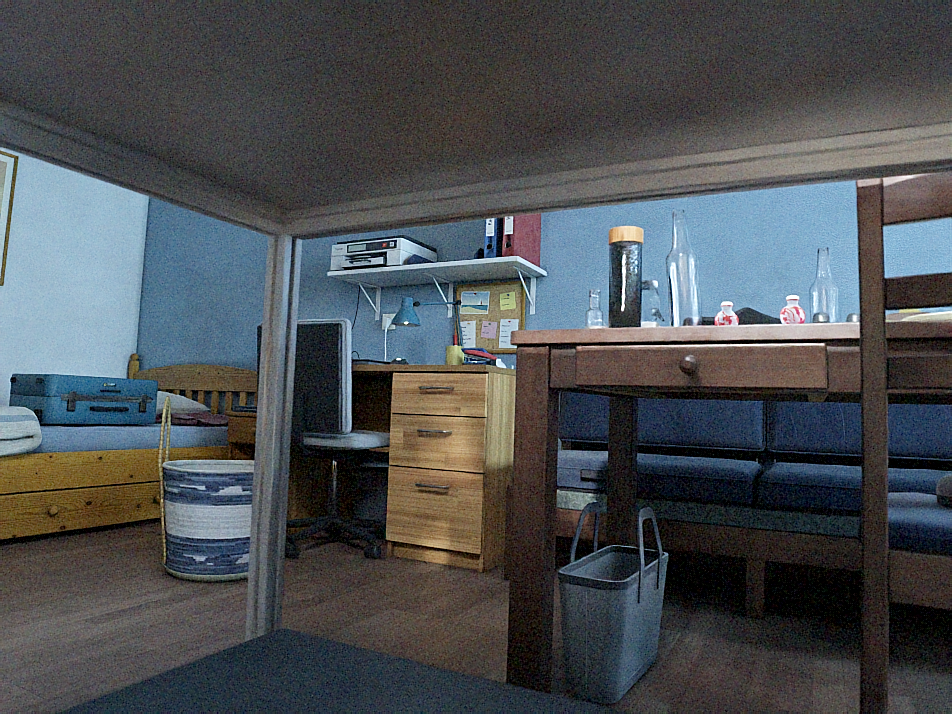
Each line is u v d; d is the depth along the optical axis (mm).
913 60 529
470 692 805
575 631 1325
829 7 467
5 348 3529
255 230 1012
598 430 2615
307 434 2535
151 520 3038
